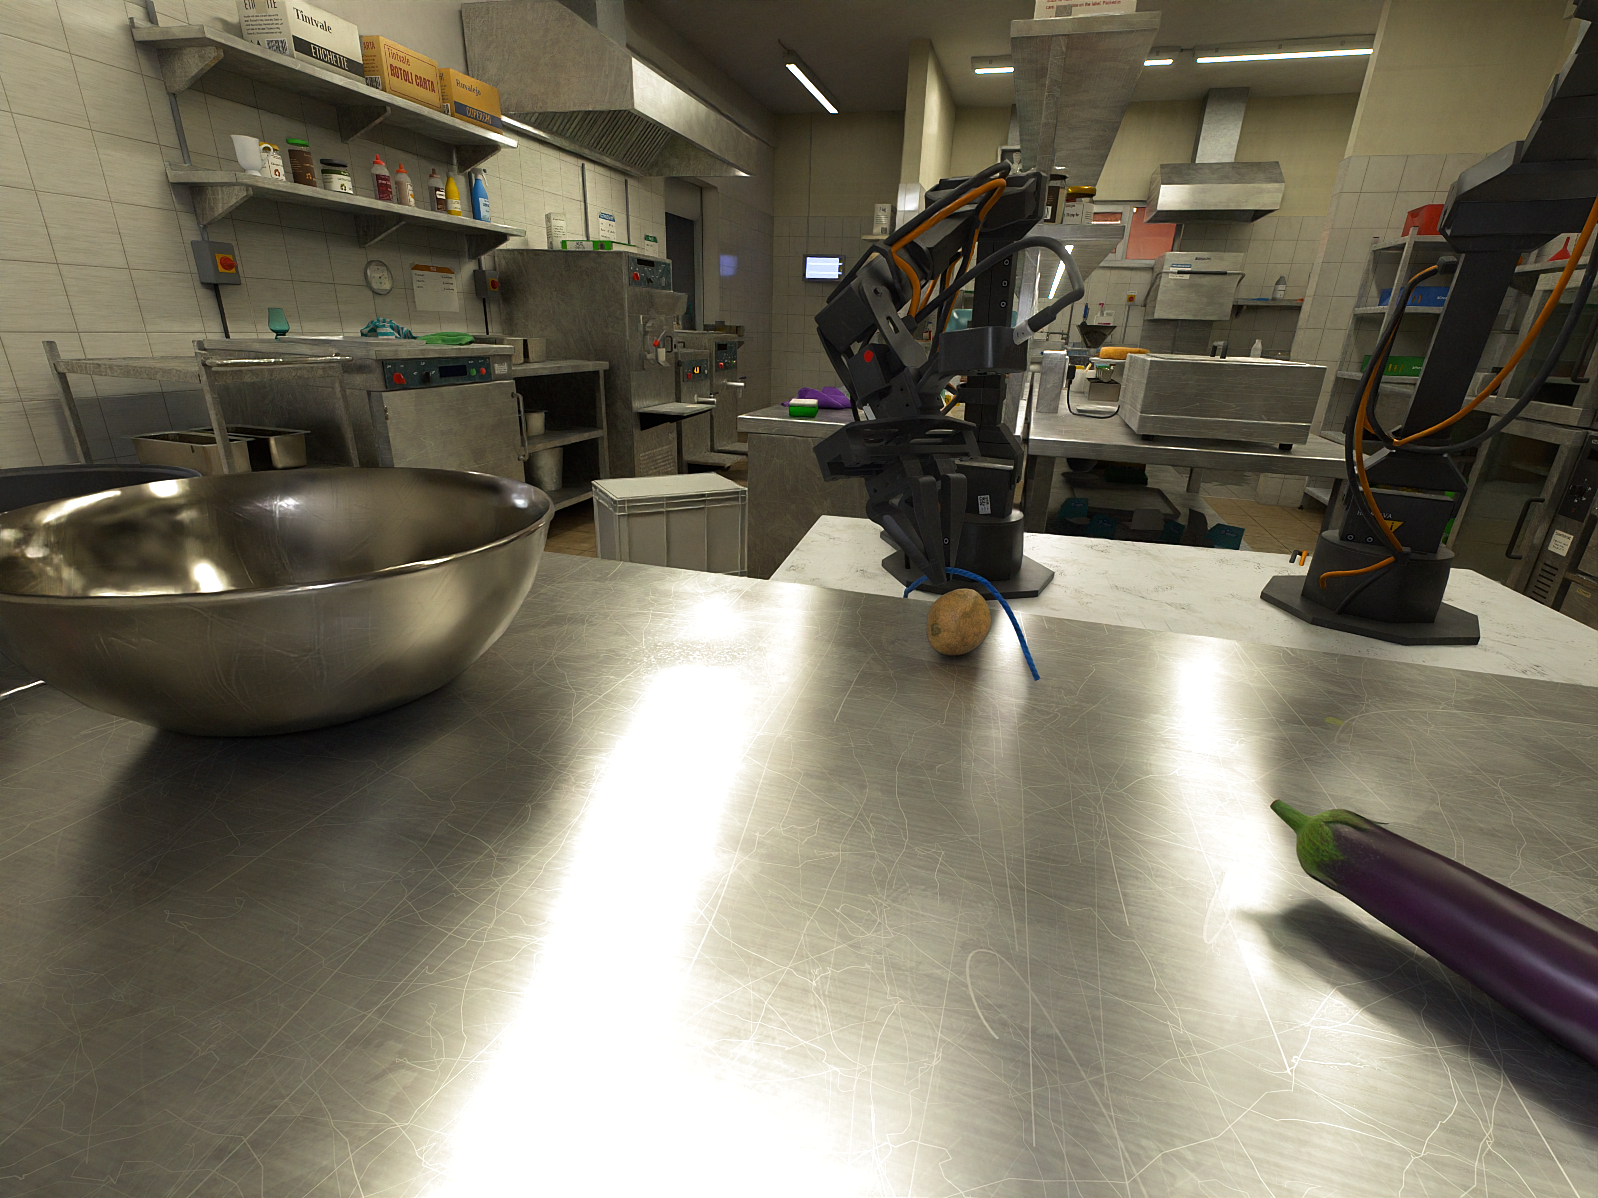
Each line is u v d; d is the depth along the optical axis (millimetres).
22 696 440
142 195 2532
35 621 305
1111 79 1662
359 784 371
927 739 431
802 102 7426
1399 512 828
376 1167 207
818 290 8341
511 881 312
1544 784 411
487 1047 241
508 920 292
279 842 329
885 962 279
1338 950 293
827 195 8007
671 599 629
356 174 3282
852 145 7785
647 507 3104
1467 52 4368
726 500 3273
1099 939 294
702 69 6231
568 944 282
